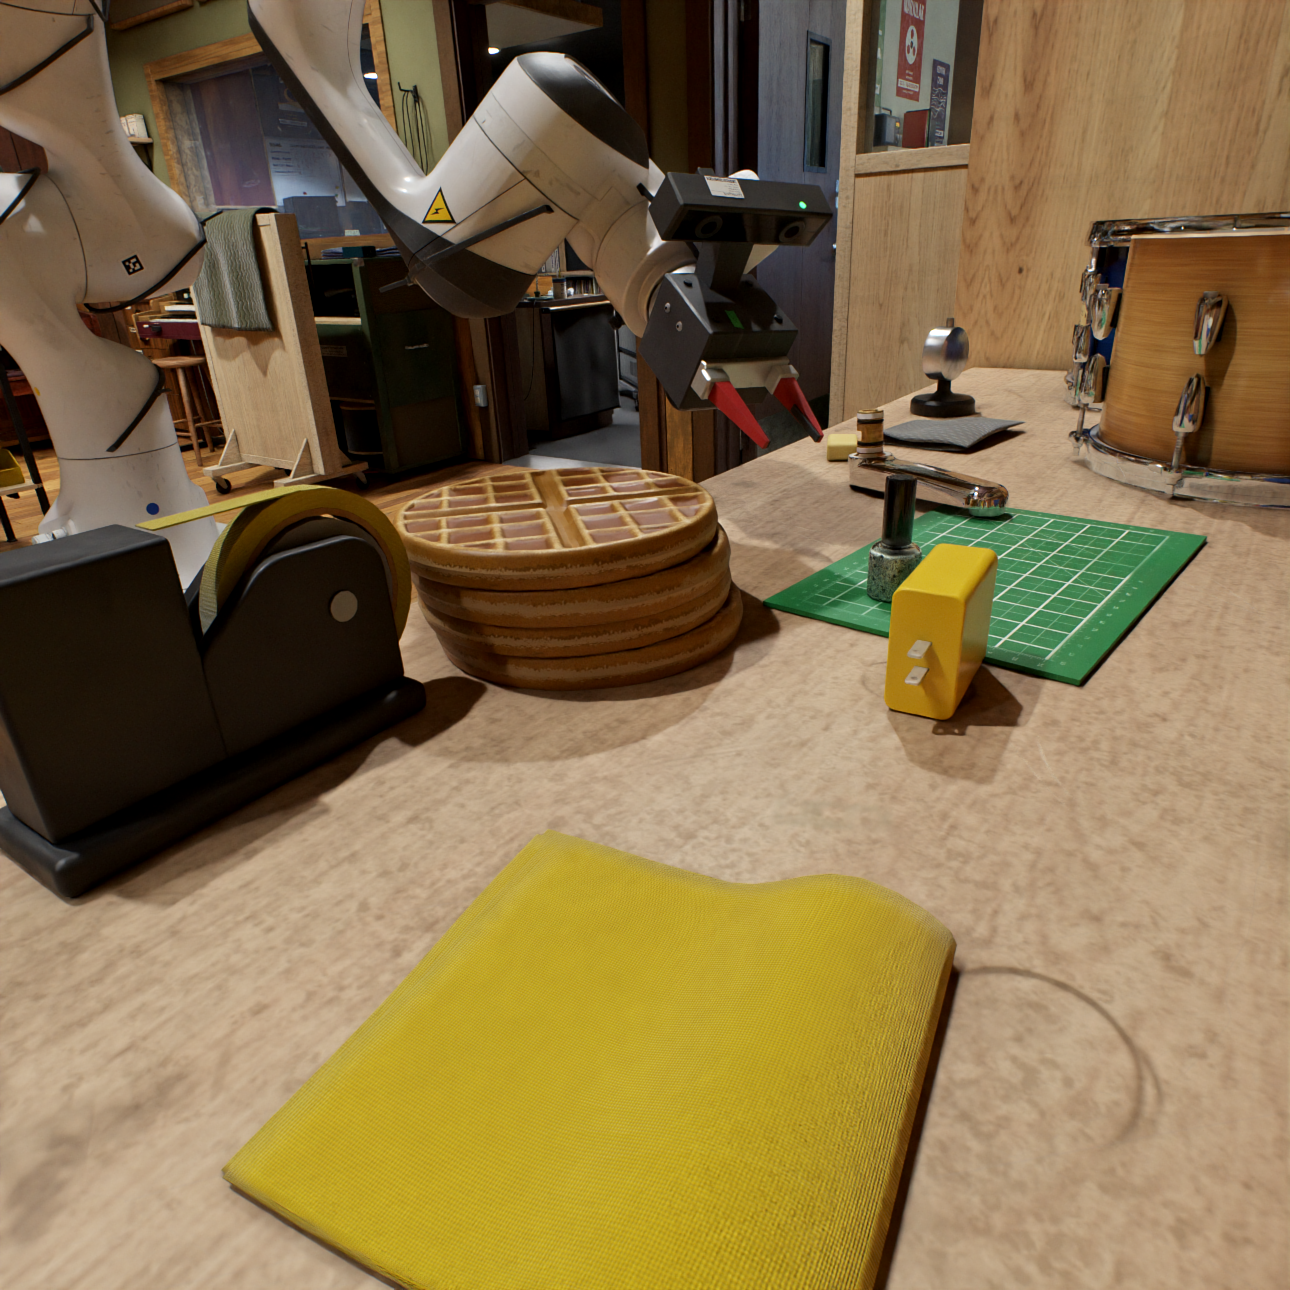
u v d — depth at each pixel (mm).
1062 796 341
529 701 432
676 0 3293
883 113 4474
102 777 319
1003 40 1246
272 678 368
